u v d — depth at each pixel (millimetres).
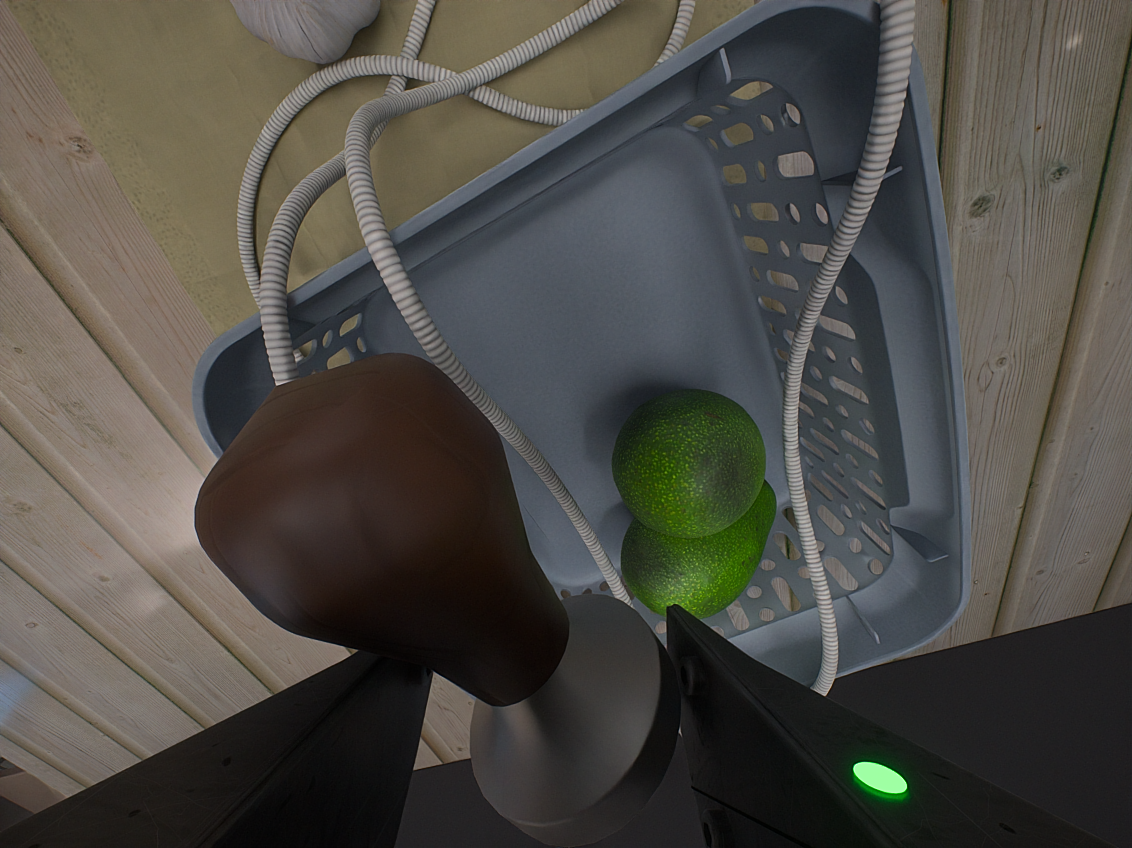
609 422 249
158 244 200
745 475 167
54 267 202
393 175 192
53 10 161
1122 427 274
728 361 235
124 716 358
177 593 298
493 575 63
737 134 191
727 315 224
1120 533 317
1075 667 331
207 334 220
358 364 61
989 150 199
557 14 170
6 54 167
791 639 219
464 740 395
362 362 61
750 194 171
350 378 56
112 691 343
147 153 183
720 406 176
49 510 263
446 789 391
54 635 312
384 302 211
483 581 61
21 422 237
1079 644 342
